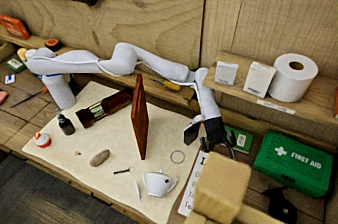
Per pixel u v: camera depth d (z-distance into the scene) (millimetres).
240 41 863
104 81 1406
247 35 835
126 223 1756
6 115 1263
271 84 747
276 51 830
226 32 862
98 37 1183
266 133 1070
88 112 1154
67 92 1214
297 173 937
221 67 761
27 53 1268
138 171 1045
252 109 1077
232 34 857
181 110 1255
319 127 984
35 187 1947
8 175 2019
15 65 1470
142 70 1210
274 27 775
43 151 1122
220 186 223
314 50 773
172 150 1106
